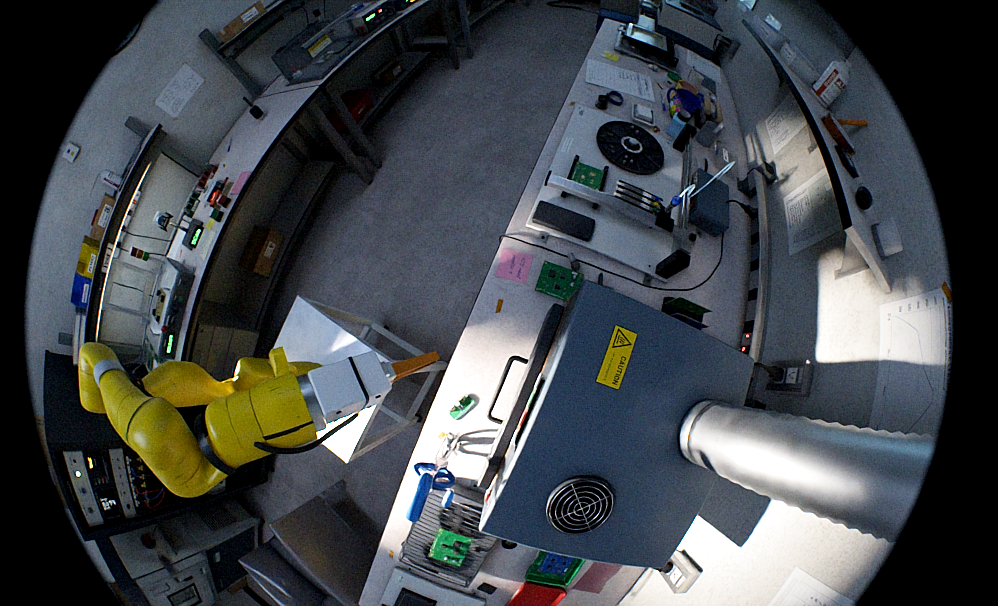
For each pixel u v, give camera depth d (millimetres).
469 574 524
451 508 555
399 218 1714
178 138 643
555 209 653
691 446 317
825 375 278
